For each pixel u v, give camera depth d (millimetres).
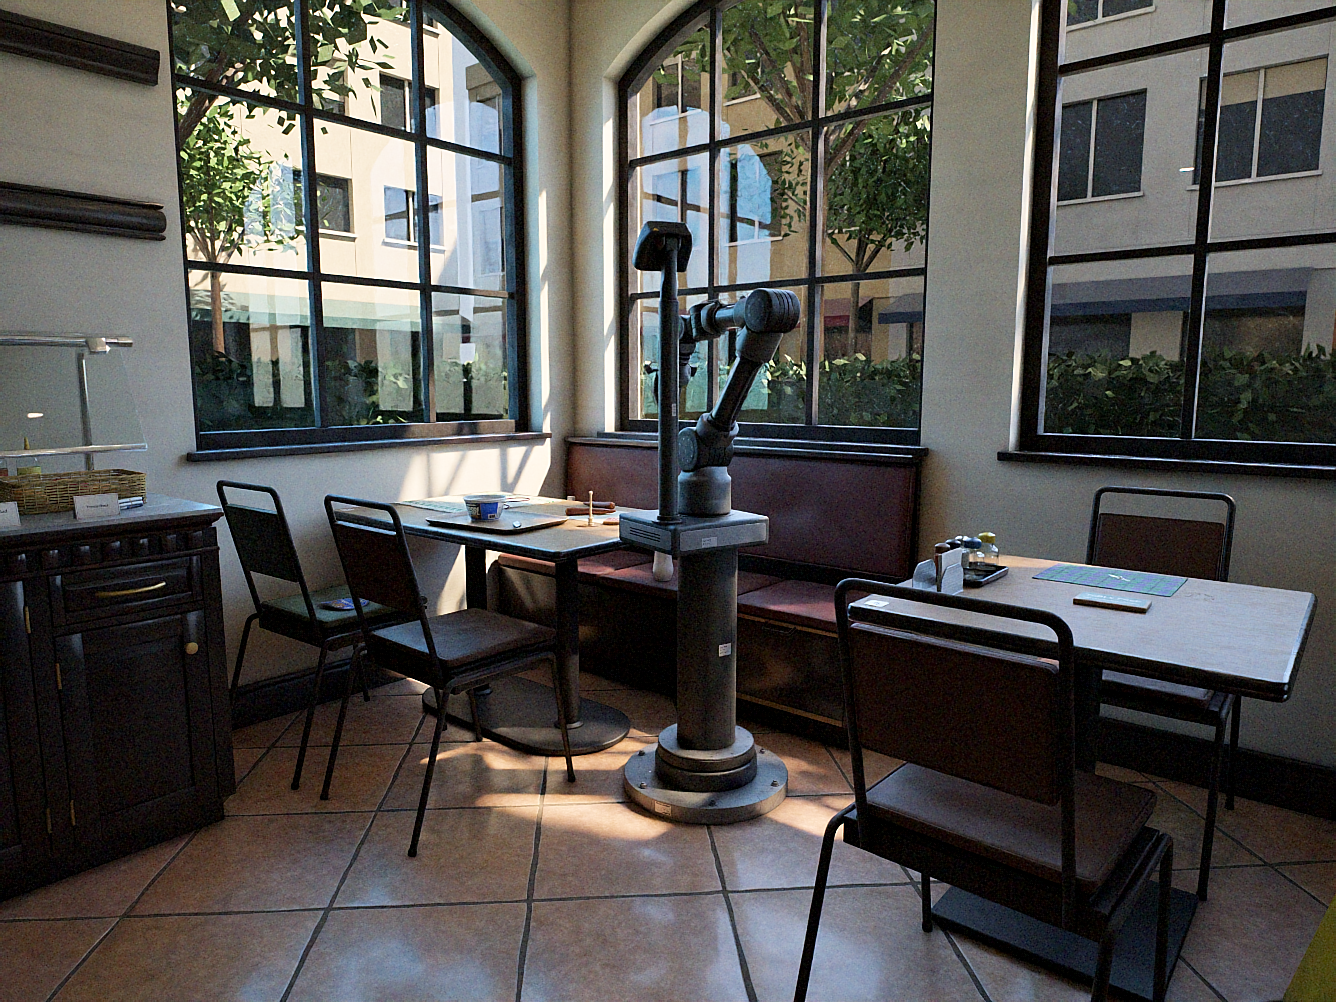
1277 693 1295
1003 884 1311
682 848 2175
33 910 1907
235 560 2887
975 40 2703
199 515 2116
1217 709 1975
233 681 2771
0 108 2294
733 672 2440
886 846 1443
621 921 1878
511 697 3155
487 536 2541
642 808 2375
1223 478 2398
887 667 1289
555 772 2601
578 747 2722
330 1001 1631
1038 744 1166
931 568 1890
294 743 2807
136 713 2077
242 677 2939
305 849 2167
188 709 2172
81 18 2416
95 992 1650
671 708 3115
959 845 1349
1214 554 2268
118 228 2528
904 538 2945
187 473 2745
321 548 3122
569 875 2055
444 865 2097
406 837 2226
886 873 2062
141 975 1699
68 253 2444
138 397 2617
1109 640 1511
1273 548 2339
